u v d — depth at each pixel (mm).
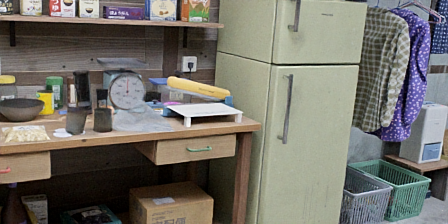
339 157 2642
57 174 2538
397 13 2929
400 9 2934
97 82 2522
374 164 3639
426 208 3494
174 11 2503
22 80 2336
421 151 3479
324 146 2565
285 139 2339
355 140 3601
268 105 2391
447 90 4013
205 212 2496
